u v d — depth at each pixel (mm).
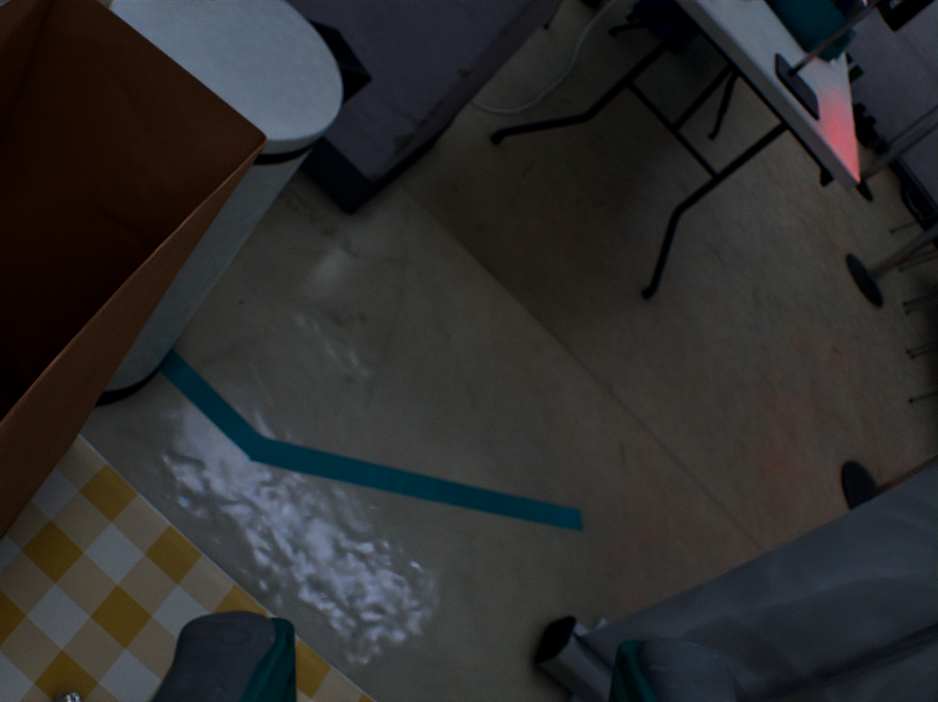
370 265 1784
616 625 1440
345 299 1687
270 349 1506
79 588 387
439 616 1440
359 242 1799
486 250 2073
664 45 2026
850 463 2793
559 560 1691
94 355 249
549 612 1602
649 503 1972
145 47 261
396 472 1545
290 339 1547
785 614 1281
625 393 2138
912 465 3257
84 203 313
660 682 88
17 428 194
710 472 2207
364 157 1731
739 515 2195
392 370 1670
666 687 86
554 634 1527
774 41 2102
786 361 2886
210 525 1259
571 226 2393
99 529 410
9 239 339
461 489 1624
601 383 2093
